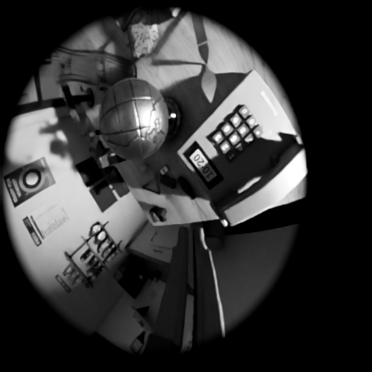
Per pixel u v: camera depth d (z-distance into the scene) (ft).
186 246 0.278
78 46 0.968
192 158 0.618
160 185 1.218
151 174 1.230
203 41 0.397
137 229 6.582
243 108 0.413
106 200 5.628
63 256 3.628
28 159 3.605
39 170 3.895
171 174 1.050
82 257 3.922
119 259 5.235
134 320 3.034
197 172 0.630
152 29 0.506
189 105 0.672
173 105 0.710
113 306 4.080
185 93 0.648
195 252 0.252
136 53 0.659
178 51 0.530
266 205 0.397
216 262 3.350
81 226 4.586
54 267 3.221
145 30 0.527
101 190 5.602
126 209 6.539
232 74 0.436
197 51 0.474
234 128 0.471
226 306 1.981
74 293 3.318
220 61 0.437
